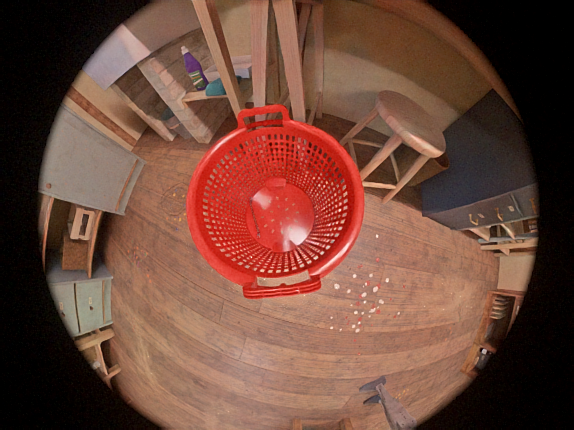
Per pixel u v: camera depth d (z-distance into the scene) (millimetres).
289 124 337
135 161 646
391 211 640
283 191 660
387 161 718
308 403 353
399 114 248
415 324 466
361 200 279
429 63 220
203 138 705
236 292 556
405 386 310
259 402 355
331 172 386
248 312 532
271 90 729
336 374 420
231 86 325
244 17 257
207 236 292
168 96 369
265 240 605
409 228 614
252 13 97
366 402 303
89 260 346
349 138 527
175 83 344
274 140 400
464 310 421
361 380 390
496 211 203
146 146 811
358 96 597
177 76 330
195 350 453
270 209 639
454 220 478
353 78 501
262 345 485
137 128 792
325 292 553
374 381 367
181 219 641
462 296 460
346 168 312
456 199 389
